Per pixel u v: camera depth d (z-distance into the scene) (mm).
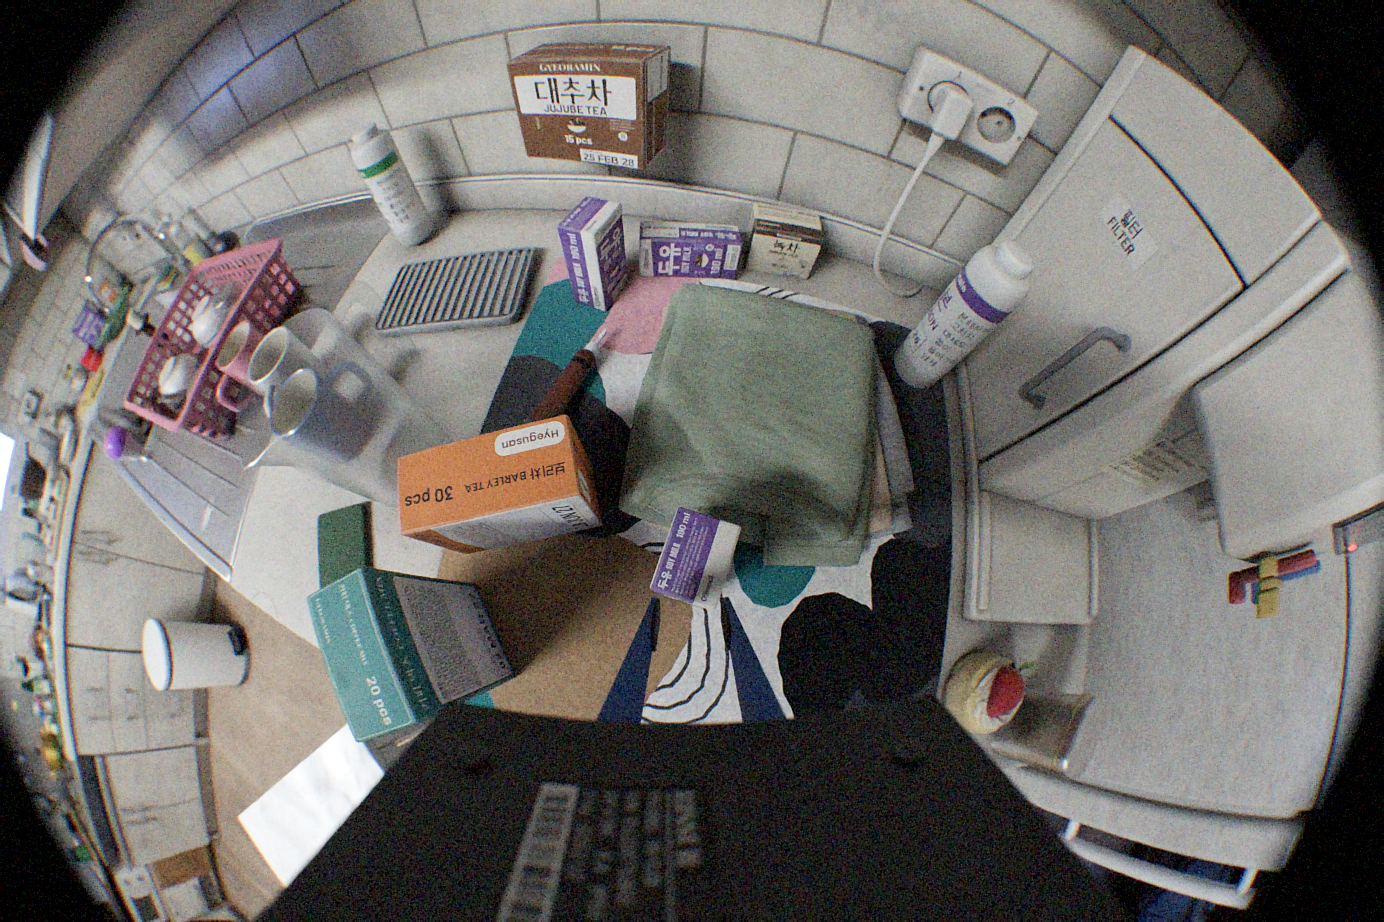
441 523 225
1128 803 151
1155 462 185
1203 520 114
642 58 205
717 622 309
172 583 718
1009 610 298
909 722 60
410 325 389
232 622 943
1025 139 216
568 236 308
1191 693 141
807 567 326
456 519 226
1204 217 67
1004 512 329
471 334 390
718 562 221
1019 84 168
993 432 320
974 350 362
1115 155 126
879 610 315
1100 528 351
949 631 313
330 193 409
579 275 354
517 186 419
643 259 388
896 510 327
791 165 352
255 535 305
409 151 361
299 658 961
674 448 316
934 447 367
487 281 395
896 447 328
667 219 452
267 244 332
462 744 57
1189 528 205
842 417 317
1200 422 101
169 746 481
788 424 322
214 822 545
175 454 327
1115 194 141
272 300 360
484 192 429
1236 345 68
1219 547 157
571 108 255
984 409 338
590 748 60
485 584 309
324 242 457
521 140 360
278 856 192
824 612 314
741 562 325
